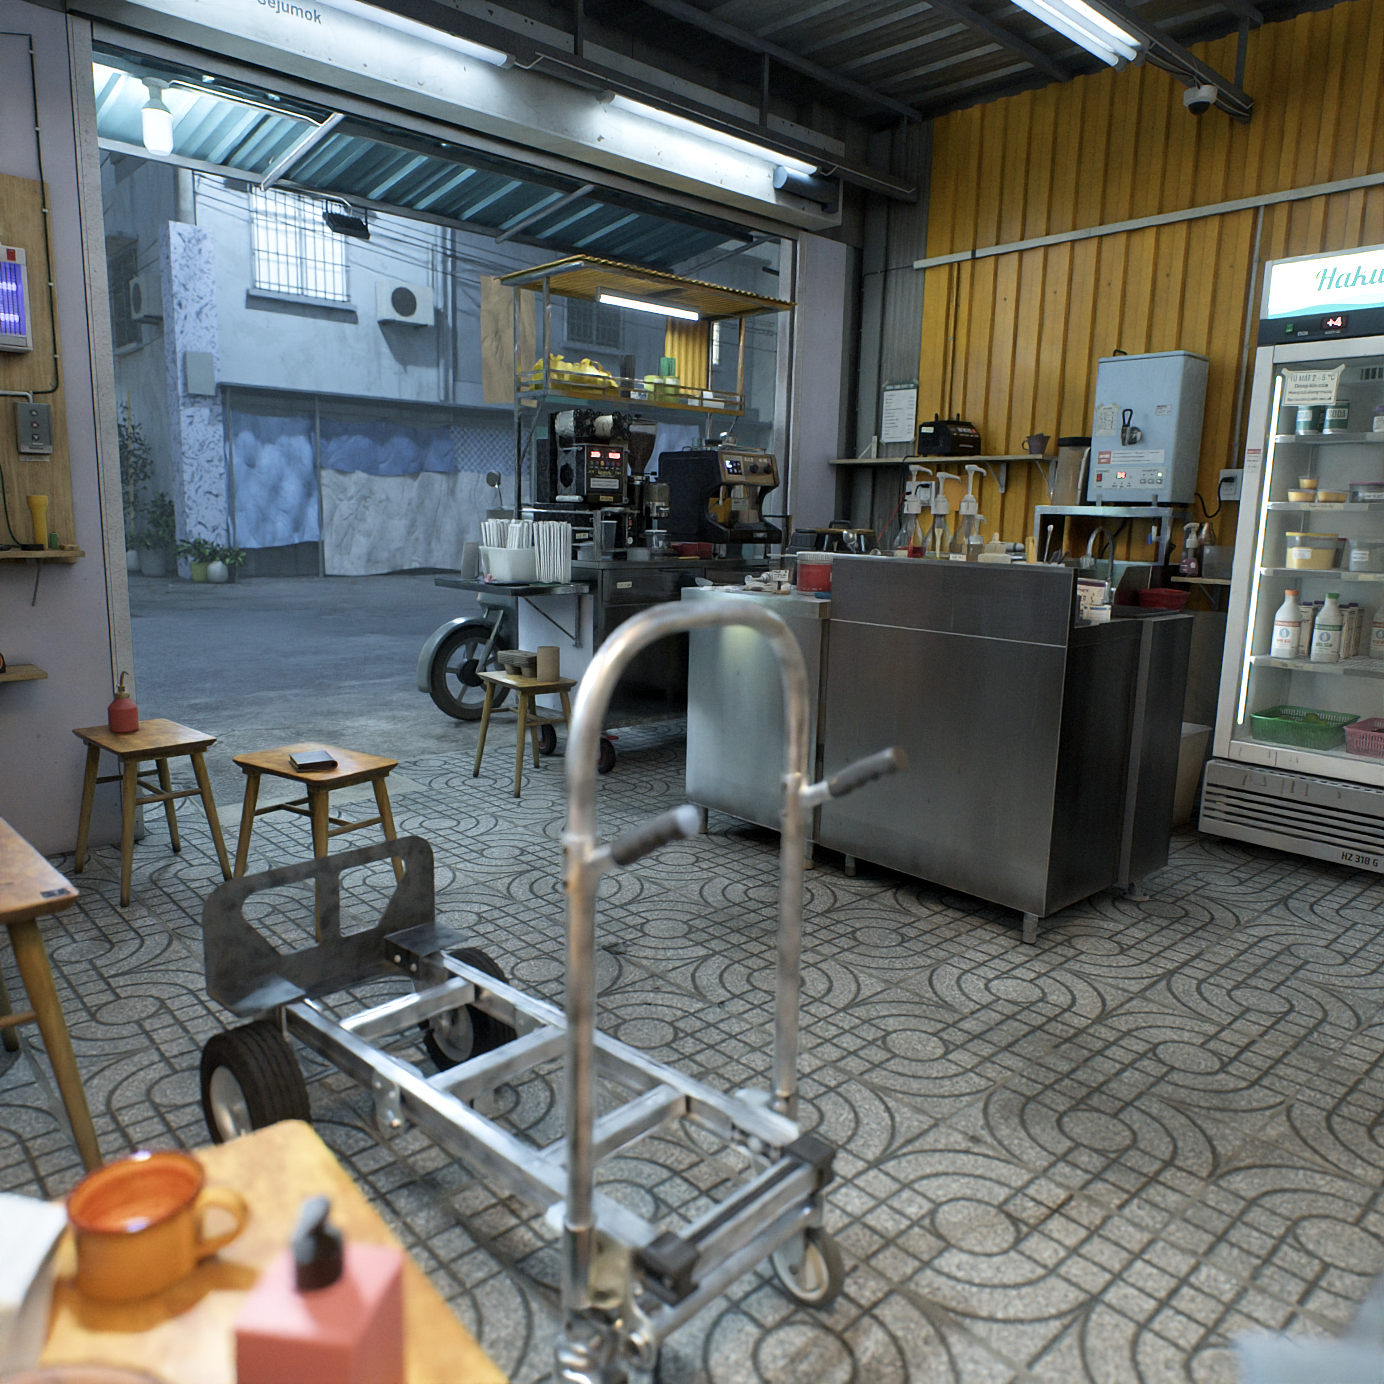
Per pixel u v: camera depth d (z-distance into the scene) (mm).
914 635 2853
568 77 3736
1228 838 3628
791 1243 1449
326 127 4200
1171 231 4267
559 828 3618
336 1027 1659
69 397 3095
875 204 5289
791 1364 1363
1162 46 3448
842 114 5132
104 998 2314
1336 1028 2309
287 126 4362
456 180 4971
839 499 5526
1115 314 4446
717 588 3473
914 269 5184
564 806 3886
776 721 3254
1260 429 3353
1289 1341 445
